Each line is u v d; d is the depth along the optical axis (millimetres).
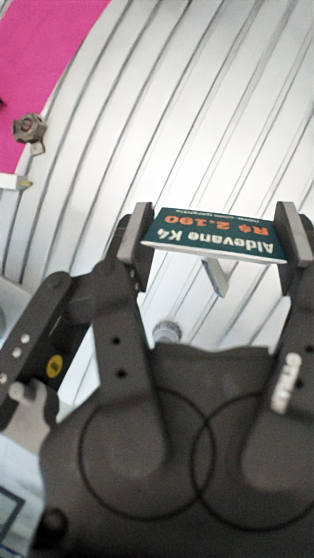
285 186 321
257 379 59
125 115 323
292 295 89
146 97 312
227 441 51
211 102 302
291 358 55
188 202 348
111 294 81
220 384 60
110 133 334
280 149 307
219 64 283
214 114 307
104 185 370
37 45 299
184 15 272
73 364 464
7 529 1812
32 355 73
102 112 333
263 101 290
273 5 237
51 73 314
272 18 245
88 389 478
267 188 326
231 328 395
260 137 317
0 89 329
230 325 406
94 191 363
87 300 89
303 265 83
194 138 321
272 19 246
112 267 86
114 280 85
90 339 440
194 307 393
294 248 84
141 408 51
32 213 387
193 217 119
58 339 96
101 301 80
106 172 360
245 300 390
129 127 339
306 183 314
